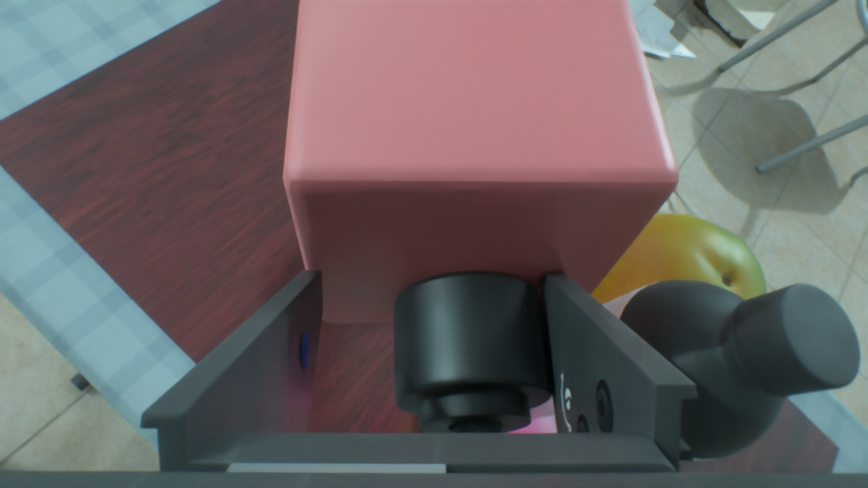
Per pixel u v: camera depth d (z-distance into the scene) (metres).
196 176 0.322
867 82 2.261
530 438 0.066
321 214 0.116
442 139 0.113
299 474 0.053
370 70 0.120
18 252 0.279
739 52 2.048
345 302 0.155
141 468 0.998
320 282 0.139
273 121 0.351
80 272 0.285
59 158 0.301
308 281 0.127
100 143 0.311
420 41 0.125
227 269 0.309
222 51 0.357
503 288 0.124
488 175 0.110
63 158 0.302
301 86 0.118
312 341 0.129
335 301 0.156
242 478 0.052
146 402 0.274
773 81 2.052
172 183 0.316
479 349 0.116
